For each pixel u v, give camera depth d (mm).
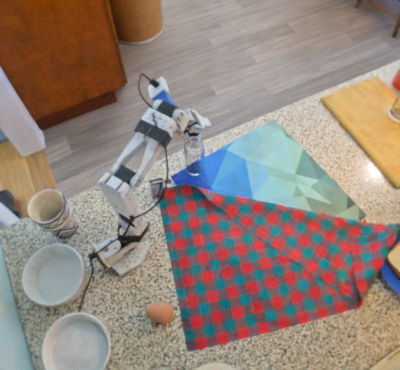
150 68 2323
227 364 640
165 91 640
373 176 846
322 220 775
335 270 727
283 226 776
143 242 747
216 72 2303
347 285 711
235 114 2120
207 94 2203
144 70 2314
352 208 800
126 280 721
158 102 584
